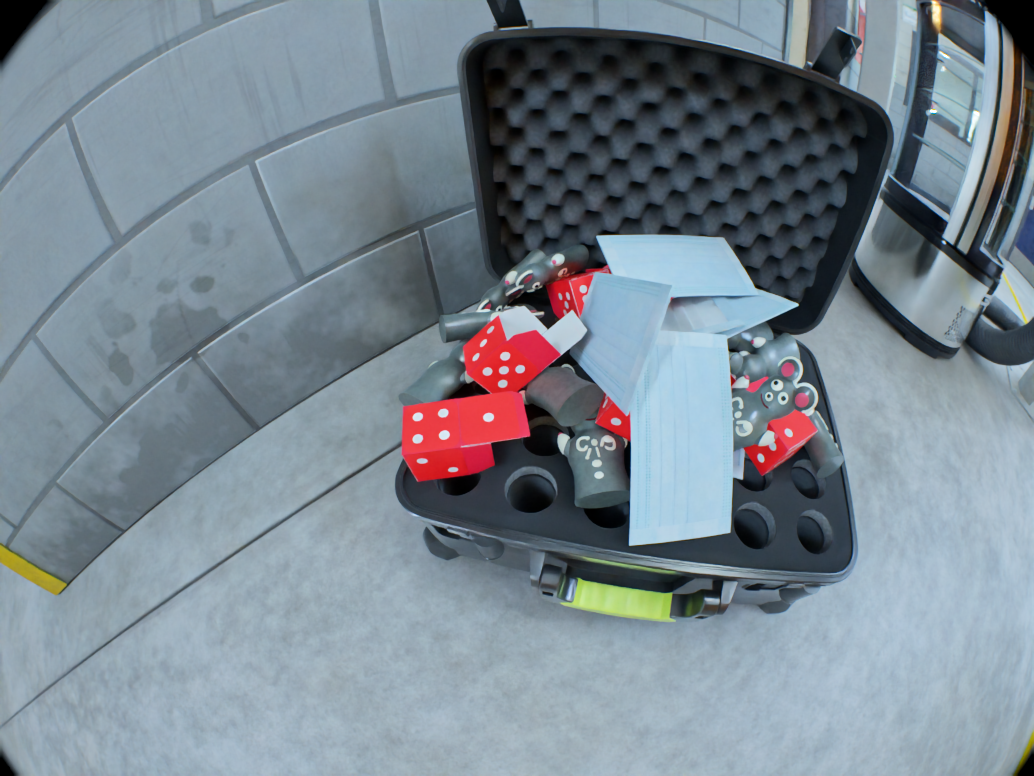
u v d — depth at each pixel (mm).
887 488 415
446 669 356
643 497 286
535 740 301
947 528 339
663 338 295
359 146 406
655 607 319
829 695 264
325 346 579
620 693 326
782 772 219
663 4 435
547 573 302
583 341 384
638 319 271
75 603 335
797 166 295
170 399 427
